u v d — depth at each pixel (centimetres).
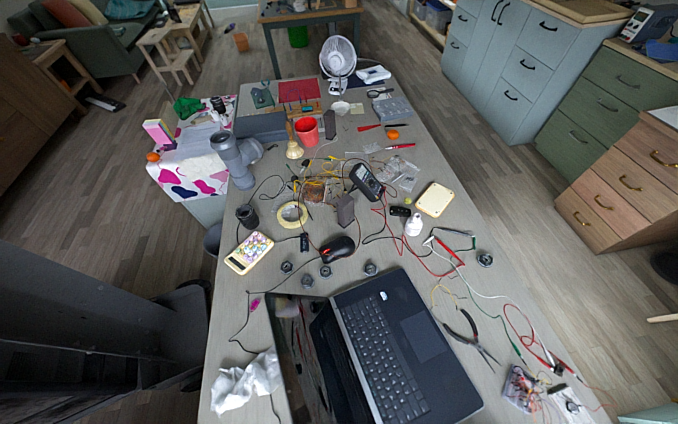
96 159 230.0
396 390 56.9
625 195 129.8
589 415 53.6
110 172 218.7
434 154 105.5
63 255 170.7
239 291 73.9
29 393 76.3
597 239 147.0
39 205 199.0
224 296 73.2
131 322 110.3
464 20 236.5
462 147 219.1
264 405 57.7
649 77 133.2
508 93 203.1
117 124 262.6
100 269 163.3
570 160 182.0
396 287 70.9
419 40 358.2
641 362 121.5
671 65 127.4
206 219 153.7
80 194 204.3
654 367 120.1
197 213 147.8
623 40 144.5
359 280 74.4
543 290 143.7
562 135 184.7
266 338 66.1
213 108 131.7
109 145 241.7
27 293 75.3
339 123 121.4
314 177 100.4
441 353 60.9
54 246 175.3
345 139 113.9
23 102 214.0
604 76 152.9
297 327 51.8
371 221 86.7
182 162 116.7
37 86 227.5
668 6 134.0
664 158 112.9
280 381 58.0
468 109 252.6
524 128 202.1
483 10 214.4
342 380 52.8
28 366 80.5
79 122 267.9
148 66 343.9
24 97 215.4
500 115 215.5
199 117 137.1
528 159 207.0
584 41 151.3
